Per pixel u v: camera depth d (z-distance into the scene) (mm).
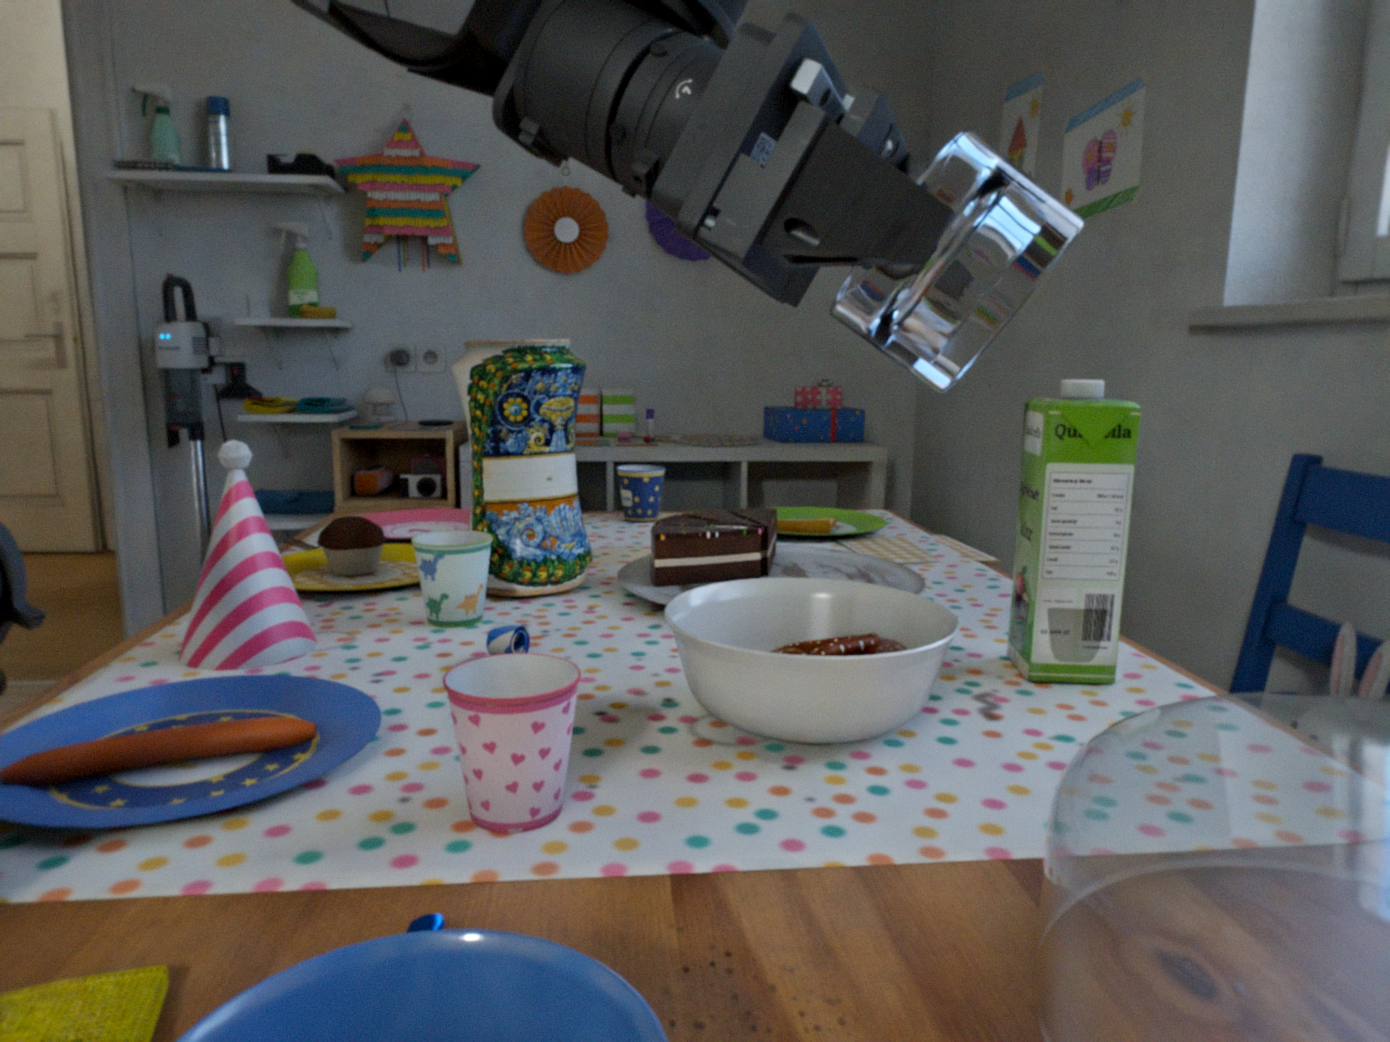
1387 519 1100
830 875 469
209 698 675
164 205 2594
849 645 668
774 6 2654
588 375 2788
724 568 1011
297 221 2576
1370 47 1374
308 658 788
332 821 517
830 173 261
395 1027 310
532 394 938
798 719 577
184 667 762
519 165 2664
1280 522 1268
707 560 1002
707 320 2793
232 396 2655
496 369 924
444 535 918
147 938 414
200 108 2559
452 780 567
